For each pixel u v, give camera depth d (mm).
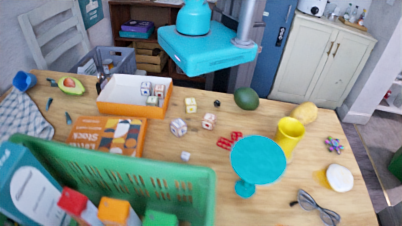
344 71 1687
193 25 680
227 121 616
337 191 483
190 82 1970
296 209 437
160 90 611
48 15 738
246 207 426
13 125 422
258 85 1814
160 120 571
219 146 541
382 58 1447
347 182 488
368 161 1574
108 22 1420
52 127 450
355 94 1769
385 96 2167
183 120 588
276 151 360
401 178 1427
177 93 673
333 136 646
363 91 1683
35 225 208
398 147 1780
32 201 210
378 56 1472
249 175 315
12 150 195
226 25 849
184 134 550
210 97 686
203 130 573
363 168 1506
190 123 584
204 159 503
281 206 439
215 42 702
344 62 1627
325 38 1496
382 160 1606
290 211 432
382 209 1224
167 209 379
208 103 662
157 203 381
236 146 354
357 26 1544
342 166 533
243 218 405
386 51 1401
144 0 1360
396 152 1636
